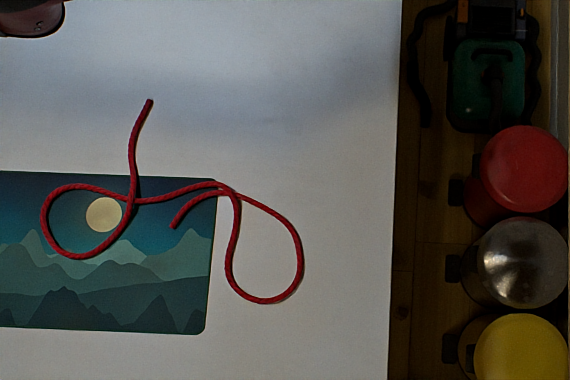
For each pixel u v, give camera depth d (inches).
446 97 66.11
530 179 51.48
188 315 34.41
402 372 63.23
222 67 37.53
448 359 61.73
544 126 68.43
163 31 38.07
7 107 37.17
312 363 33.89
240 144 36.52
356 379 33.69
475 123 62.87
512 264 50.05
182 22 38.18
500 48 60.97
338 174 36.07
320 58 37.58
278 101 37.04
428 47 70.53
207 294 34.64
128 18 38.28
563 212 61.56
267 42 37.84
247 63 37.57
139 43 37.92
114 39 38.00
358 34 37.87
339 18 38.11
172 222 35.11
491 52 59.51
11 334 34.40
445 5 70.12
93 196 35.88
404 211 66.65
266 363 33.92
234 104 37.04
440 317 64.32
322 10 38.23
